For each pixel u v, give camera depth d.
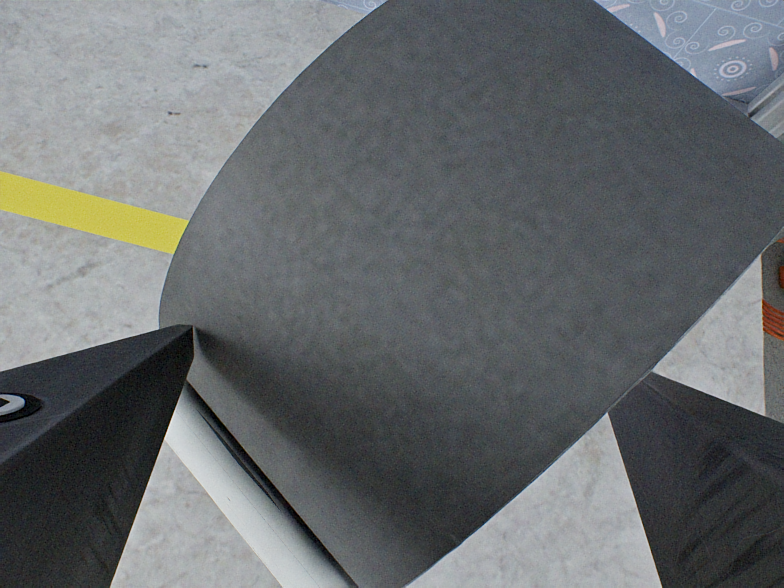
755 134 0.092
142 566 0.389
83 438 0.063
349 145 0.084
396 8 0.088
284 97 0.087
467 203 0.079
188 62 0.520
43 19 0.512
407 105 0.083
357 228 0.082
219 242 0.091
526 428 0.075
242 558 0.399
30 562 0.054
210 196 0.091
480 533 0.428
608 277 0.075
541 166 0.080
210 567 0.395
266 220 0.087
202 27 0.534
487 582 0.418
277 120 0.087
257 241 0.088
